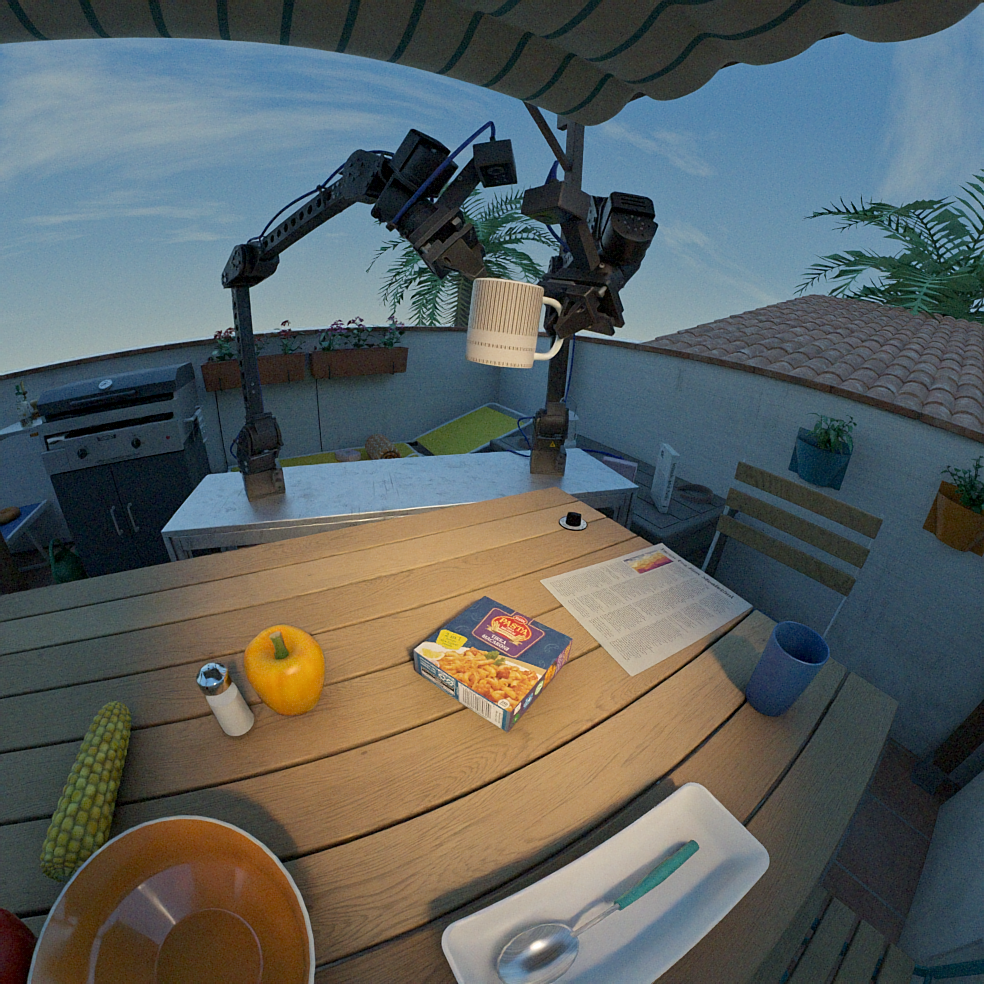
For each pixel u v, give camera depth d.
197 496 0.853
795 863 0.208
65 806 0.161
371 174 0.391
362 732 0.344
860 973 0.205
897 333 3.069
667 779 0.306
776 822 0.247
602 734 0.358
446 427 2.619
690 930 0.168
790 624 0.376
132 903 0.136
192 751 0.281
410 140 0.354
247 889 0.176
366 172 0.396
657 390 1.710
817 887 0.327
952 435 0.729
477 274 0.419
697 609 0.544
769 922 0.170
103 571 1.323
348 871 0.219
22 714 0.240
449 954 0.152
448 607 0.535
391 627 0.489
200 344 1.746
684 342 3.480
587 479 1.094
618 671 0.439
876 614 0.986
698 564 1.413
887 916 0.436
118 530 1.293
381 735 0.345
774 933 0.162
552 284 0.445
